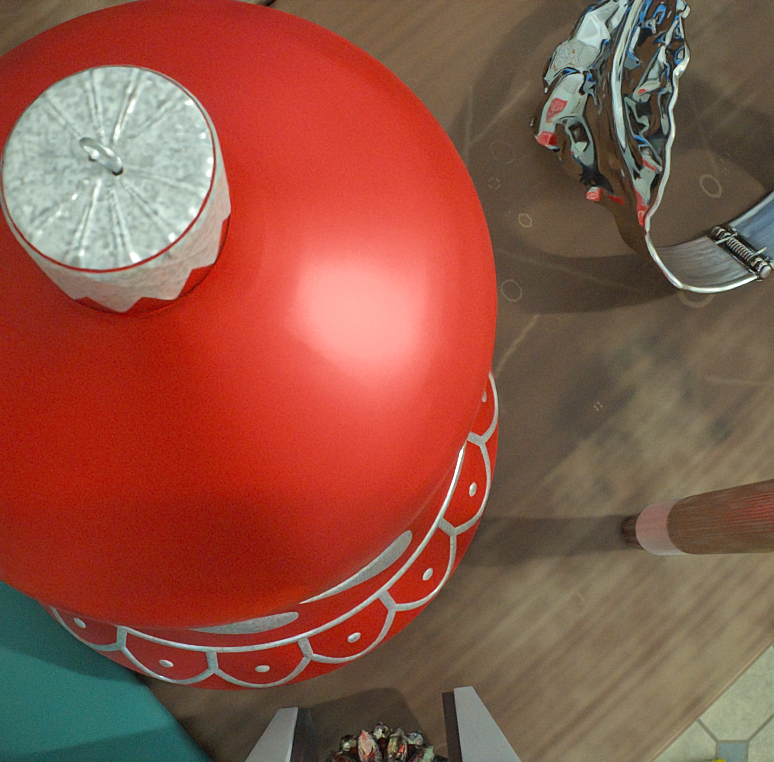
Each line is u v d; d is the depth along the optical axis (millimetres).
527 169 207
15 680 188
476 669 194
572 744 192
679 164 208
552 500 198
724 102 210
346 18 211
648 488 199
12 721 187
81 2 211
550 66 201
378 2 212
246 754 191
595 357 202
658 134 181
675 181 208
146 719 187
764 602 196
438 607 195
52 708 187
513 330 203
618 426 201
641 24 194
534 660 194
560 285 204
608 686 194
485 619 195
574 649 195
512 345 202
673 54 184
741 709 1021
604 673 194
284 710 184
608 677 194
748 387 202
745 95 211
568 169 198
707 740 1016
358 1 212
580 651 195
